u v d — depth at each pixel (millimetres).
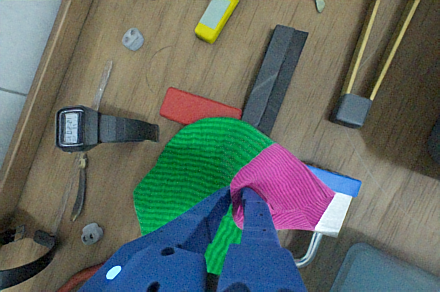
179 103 167
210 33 166
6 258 220
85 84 207
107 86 200
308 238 154
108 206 194
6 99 187
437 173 138
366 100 138
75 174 204
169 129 183
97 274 55
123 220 190
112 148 196
